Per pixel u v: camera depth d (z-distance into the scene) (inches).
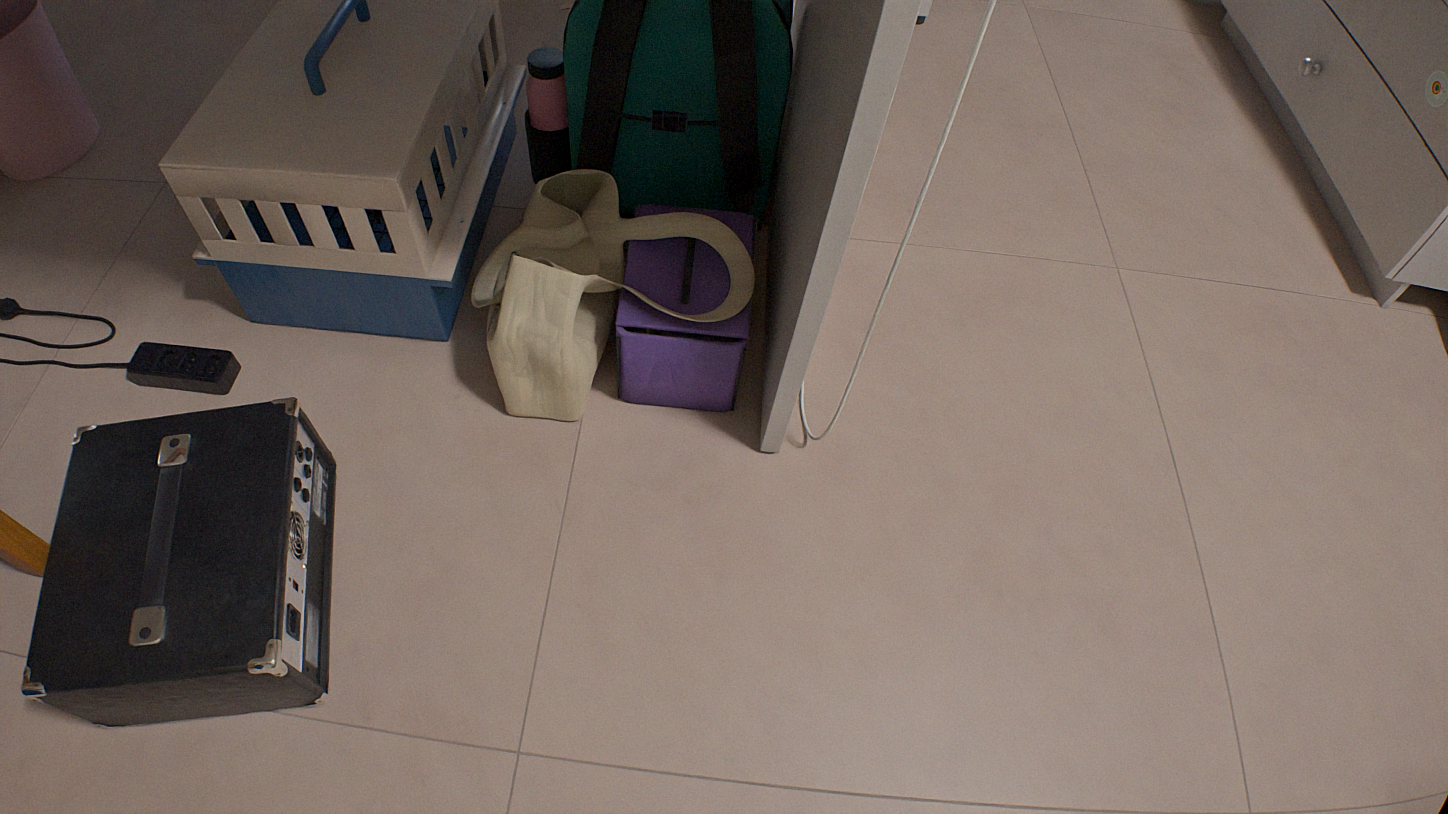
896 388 41.64
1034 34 61.83
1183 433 40.05
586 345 37.98
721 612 34.73
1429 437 39.80
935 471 38.80
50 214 49.45
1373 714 31.21
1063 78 58.31
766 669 33.32
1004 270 46.58
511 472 38.67
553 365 36.51
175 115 55.26
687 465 38.93
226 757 30.93
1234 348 43.37
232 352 42.83
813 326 30.58
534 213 41.37
